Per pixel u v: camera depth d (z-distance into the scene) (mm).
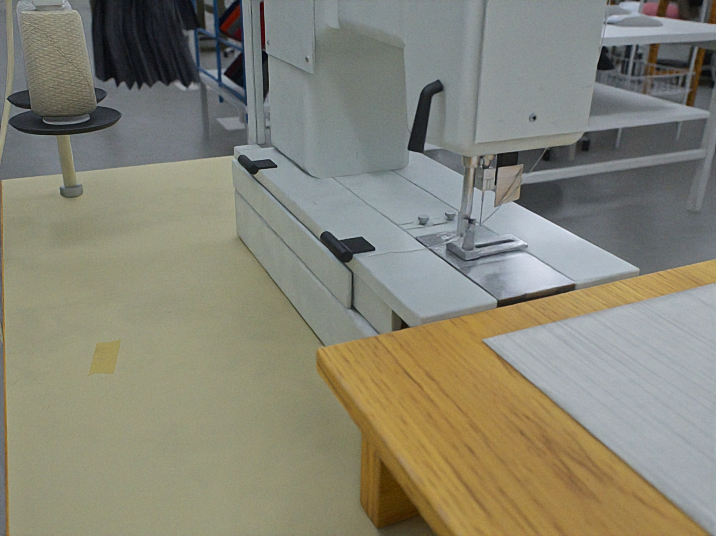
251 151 747
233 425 497
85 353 578
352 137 665
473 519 280
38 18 650
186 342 597
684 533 275
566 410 344
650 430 331
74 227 824
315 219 572
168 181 982
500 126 431
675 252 2751
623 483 300
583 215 3104
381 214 586
